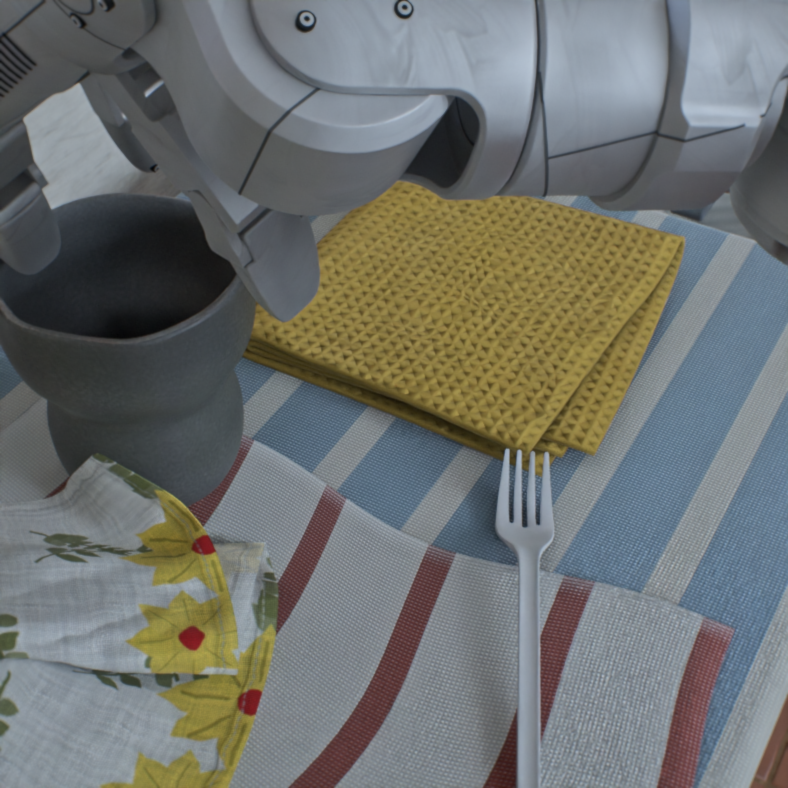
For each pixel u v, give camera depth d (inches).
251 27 10.16
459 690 17.55
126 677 17.60
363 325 22.49
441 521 19.82
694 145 10.95
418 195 25.30
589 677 17.69
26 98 13.27
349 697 17.48
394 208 24.99
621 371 21.80
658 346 22.81
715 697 17.53
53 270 19.42
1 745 15.92
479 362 21.79
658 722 17.18
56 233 17.70
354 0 10.02
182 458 18.87
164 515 19.06
